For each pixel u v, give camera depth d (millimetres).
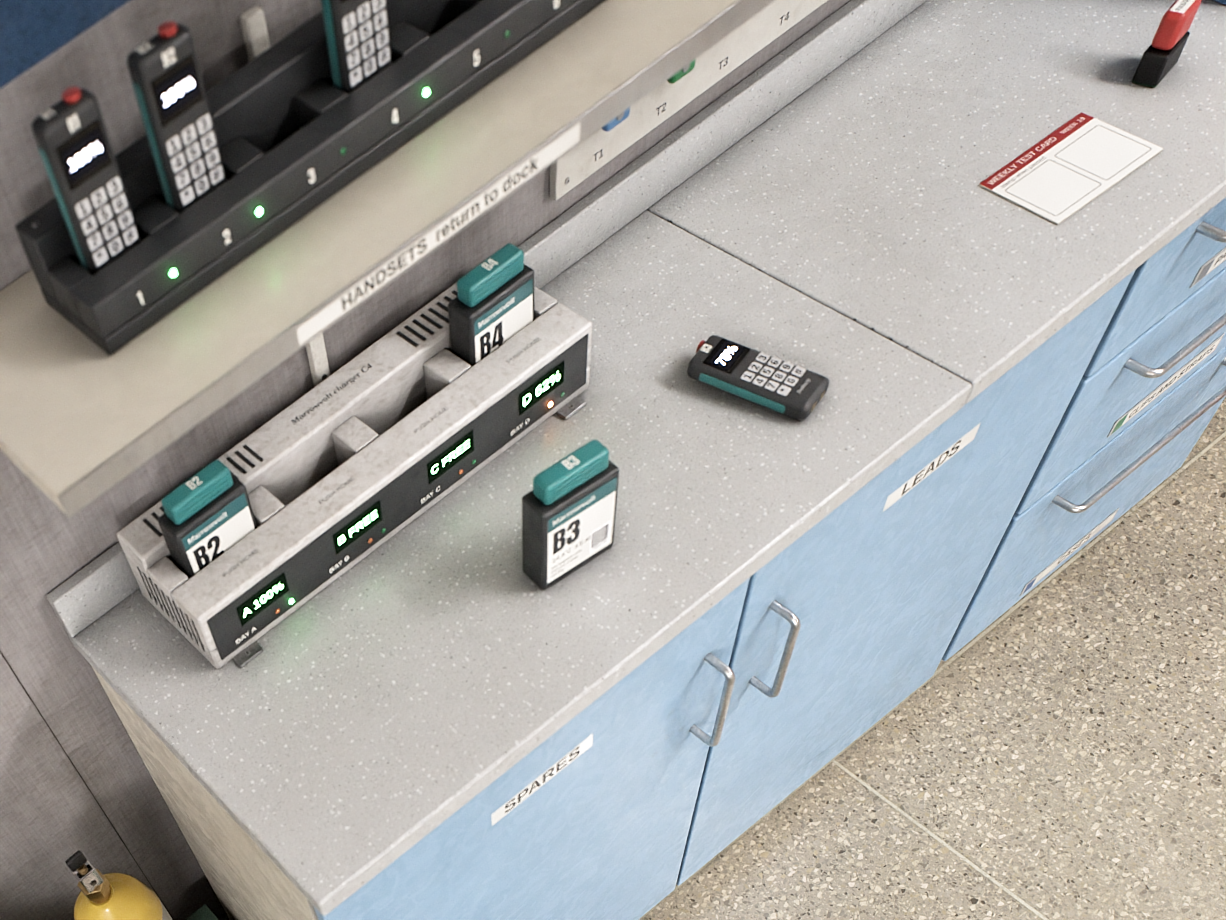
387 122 945
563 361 1243
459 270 1314
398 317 1307
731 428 1241
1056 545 1834
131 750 1546
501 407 1234
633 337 1323
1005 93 1357
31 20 880
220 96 936
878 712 1874
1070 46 1366
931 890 1894
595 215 1355
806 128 1402
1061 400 1412
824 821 1980
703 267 1344
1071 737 1950
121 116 969
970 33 1410
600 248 1392
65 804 1540
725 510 1199
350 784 1159
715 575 1169
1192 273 1386
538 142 938
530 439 1293
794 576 1287
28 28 882
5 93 904
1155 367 1537
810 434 1216
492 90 977
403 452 1211
